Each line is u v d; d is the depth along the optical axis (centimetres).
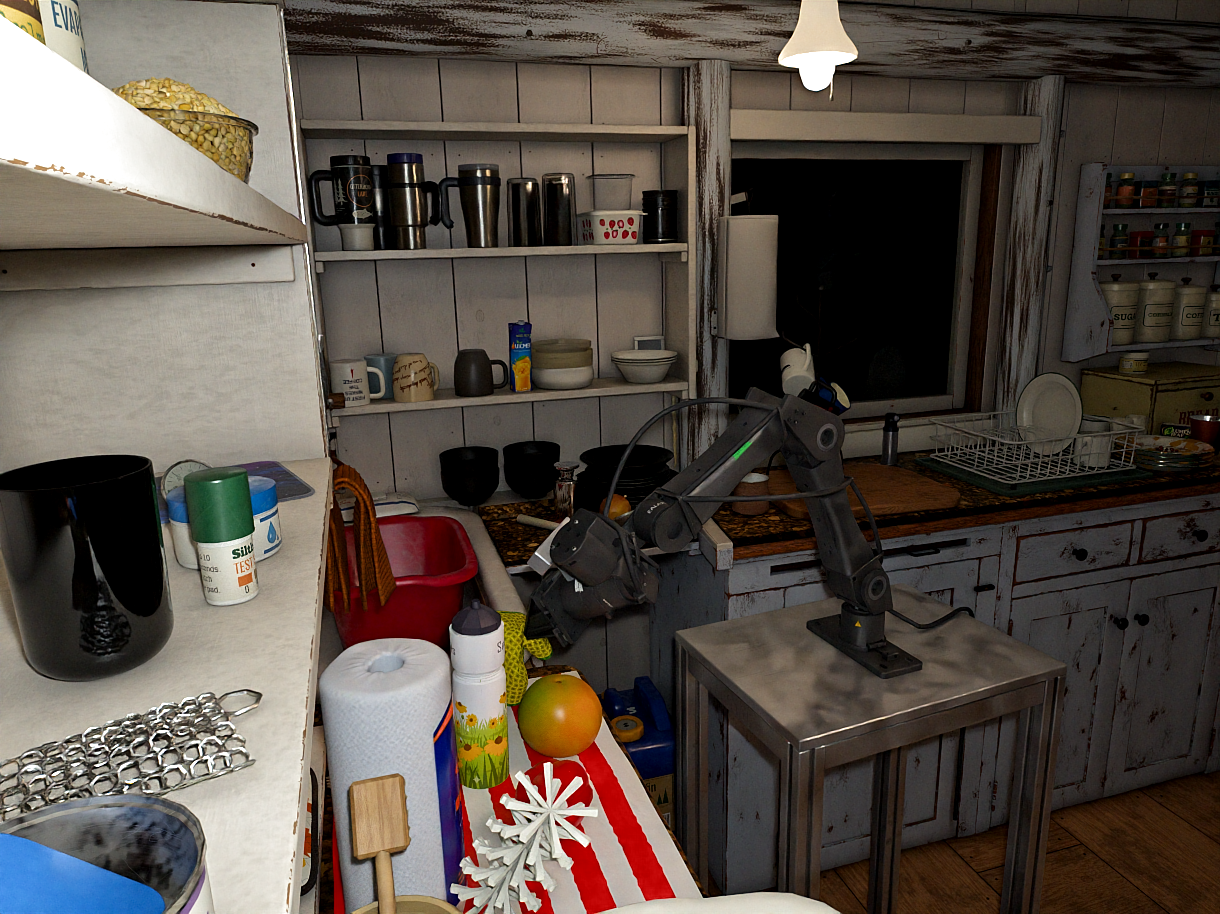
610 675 237.8
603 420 220.2
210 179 26.5
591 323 213.4
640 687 221.6
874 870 164.2
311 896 74.5
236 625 50.8
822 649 128.3
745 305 194.2
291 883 29.9
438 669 73.7
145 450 87.2
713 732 197.1
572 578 104.9
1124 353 249.5
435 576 155.0
